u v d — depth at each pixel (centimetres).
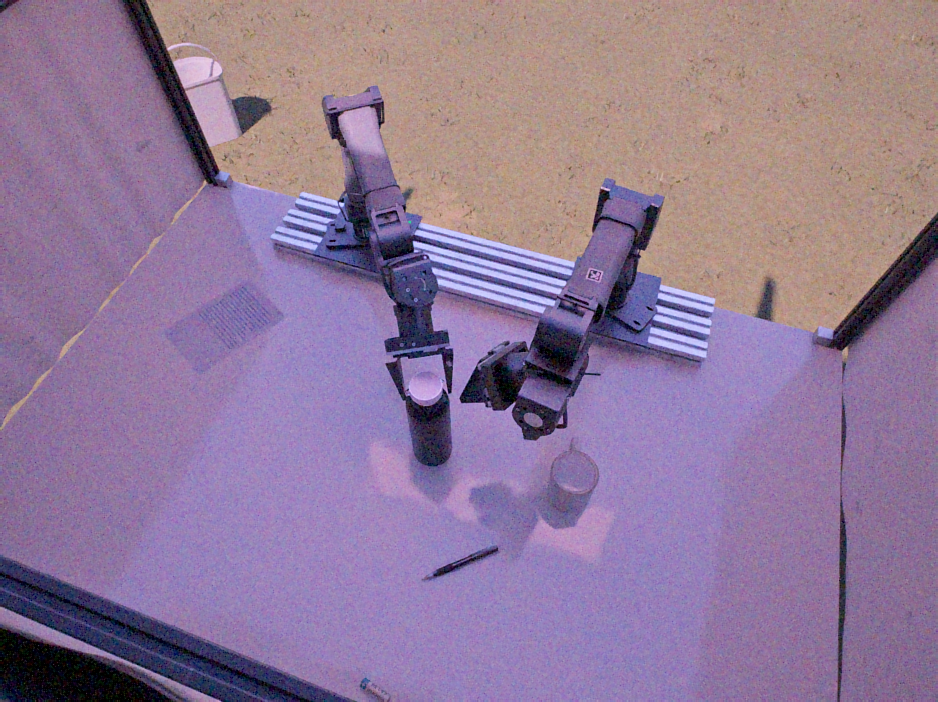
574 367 79.4
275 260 141.4
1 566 46.8
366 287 137.3
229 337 129.7
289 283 137.8
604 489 112.1
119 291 136.2
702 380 124.7
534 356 80.1
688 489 112.2
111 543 106.3
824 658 97.2
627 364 126.7
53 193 114.9
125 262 137.2
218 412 120.1
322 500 110.7
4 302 111.9
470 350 128.3
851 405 119.1
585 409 121.0
